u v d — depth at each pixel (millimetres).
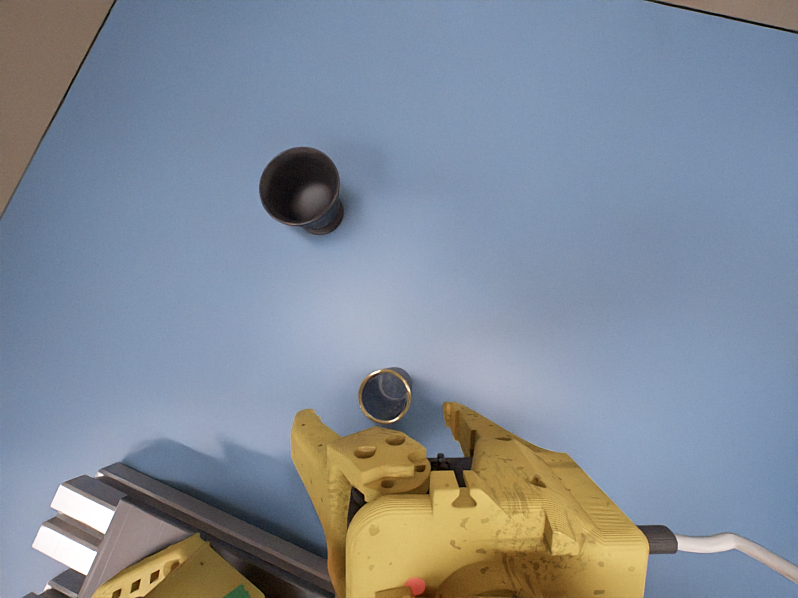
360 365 242
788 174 238
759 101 248
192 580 140
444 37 276
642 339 230
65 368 258
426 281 247
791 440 214
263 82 282
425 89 270
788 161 240
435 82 270
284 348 248
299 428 130
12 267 275
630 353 229
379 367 240
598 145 252
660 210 241
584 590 71
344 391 240
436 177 258
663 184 244
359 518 68
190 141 279
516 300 240
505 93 264
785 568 86
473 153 259
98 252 271
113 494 211
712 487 213
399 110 269
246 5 295
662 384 224
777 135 243
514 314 239
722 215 238
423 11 281
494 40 272
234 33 292
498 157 257
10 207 283
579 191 248
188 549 176
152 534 190
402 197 258
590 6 270
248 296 256
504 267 244
